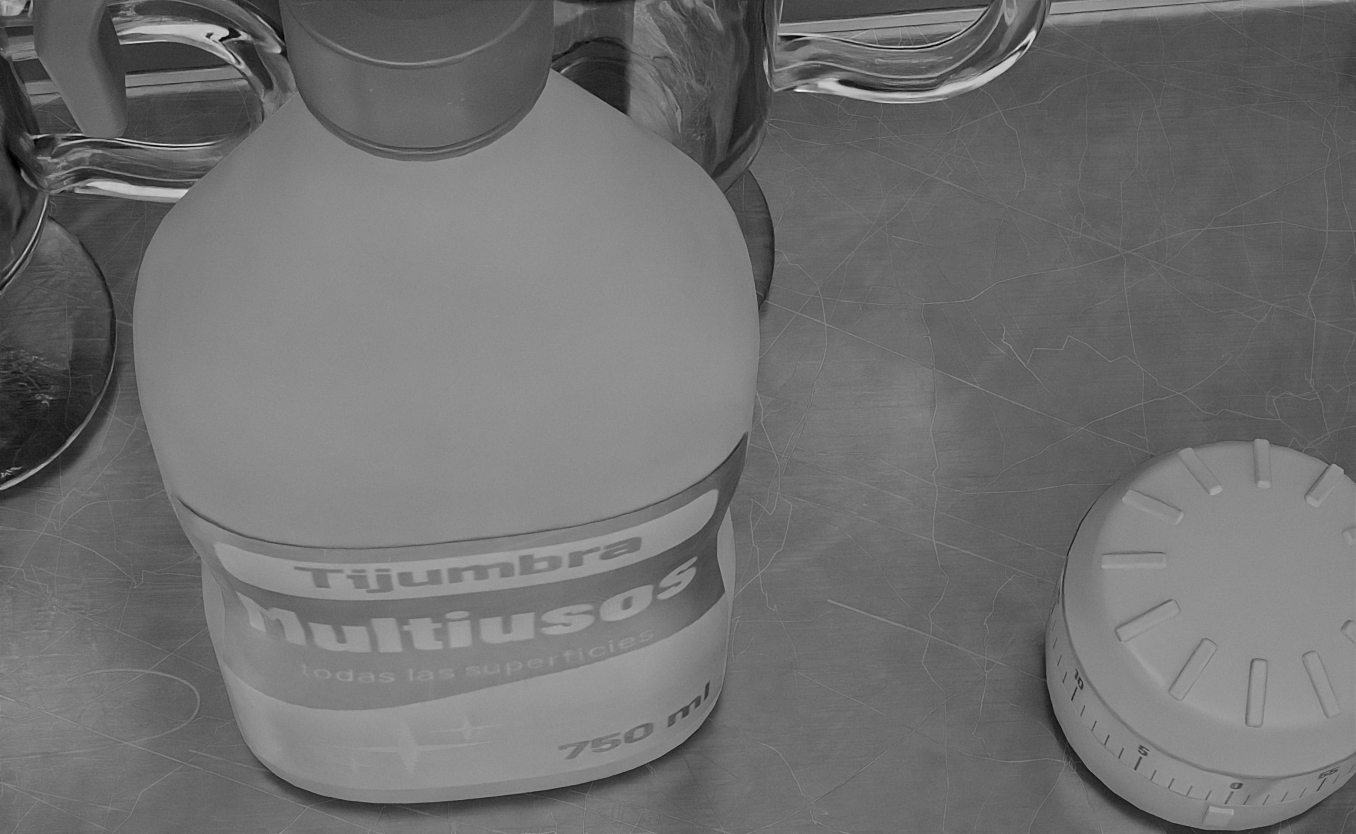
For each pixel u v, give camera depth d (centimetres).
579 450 41.6
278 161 38.9
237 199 39.8
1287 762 50.7
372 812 54.1
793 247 59.9
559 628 47.5
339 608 45.6
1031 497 57.4
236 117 61.2
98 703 55.0
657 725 52.4
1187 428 58.2
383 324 39.1
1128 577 51.3
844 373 58.6
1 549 56.4
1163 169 61.0
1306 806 53.1
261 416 40.7
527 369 40.2
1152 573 51.2
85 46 34.9
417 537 43.2
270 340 39.7
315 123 38.0
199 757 54.5
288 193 38.6
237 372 40.3
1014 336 59.1
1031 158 61.1
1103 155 61.1
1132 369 58.8
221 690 55.1
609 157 39.7
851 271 59.7
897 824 54.2
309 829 53.9
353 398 40.2
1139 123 61.5
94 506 56.9
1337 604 50.8
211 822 53.9
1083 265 59.9
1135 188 60.8
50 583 56.1
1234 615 50.6
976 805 54.4
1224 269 59.9
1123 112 61.7
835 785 54.5
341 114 35.7
